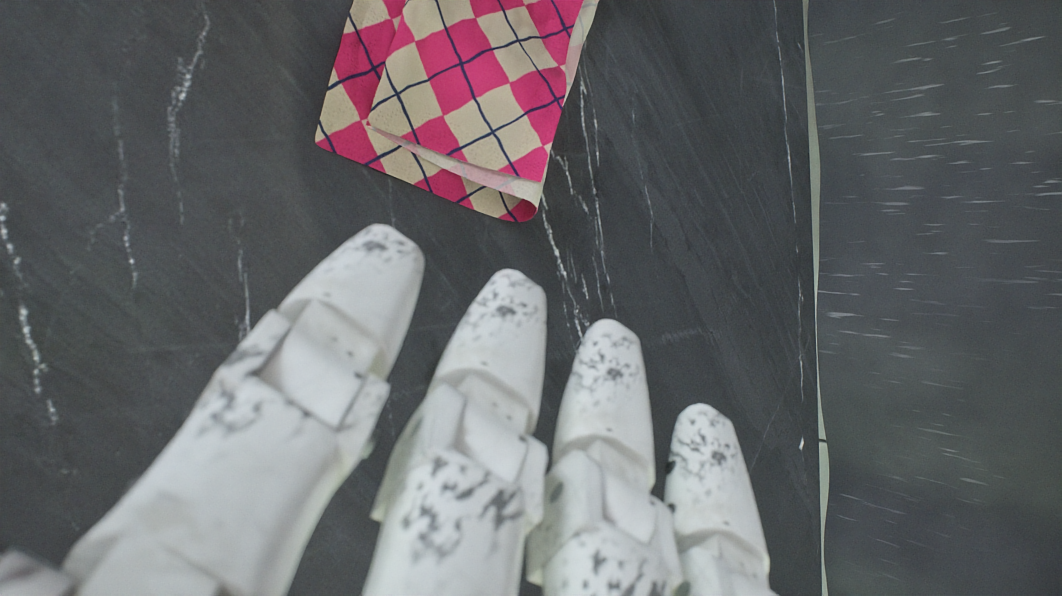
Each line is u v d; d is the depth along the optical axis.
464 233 0.330
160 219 0.251
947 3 0.421
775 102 0.475
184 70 0.253
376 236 0.092
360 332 0.077
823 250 0.514
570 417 0.100
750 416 0.475
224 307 0.266
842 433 0.523
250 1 0.266
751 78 0.457
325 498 0.060
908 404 0.476
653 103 0.402
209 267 0.262
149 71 0.246
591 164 0.376
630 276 0.398
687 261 0.427
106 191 0.240
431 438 0.071
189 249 0.258
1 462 0.225
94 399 0.241
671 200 0.416
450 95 0.314
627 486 0.089
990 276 0.427
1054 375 0.403
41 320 0.230
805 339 0.511
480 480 0.070
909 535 0.493
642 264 0.403
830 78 0.490
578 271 0.374
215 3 0.258
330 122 0.287
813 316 0.516
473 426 0.078
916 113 0.451
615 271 0.391
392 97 0.298
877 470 0.510
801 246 0.502
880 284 0.481
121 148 0.242
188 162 0.256
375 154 0.299
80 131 0.235
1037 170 0.404
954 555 0.469
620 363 0.111
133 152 0.245
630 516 0.086
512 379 0.088
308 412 0.062
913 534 0.491
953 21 0.421
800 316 0.506
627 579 0.073
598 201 0.380
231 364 0.061
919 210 0.458
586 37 0.369
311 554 0.292
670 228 0.416
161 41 0.248
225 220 0.265
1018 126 0.408
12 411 0.227
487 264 0.339
